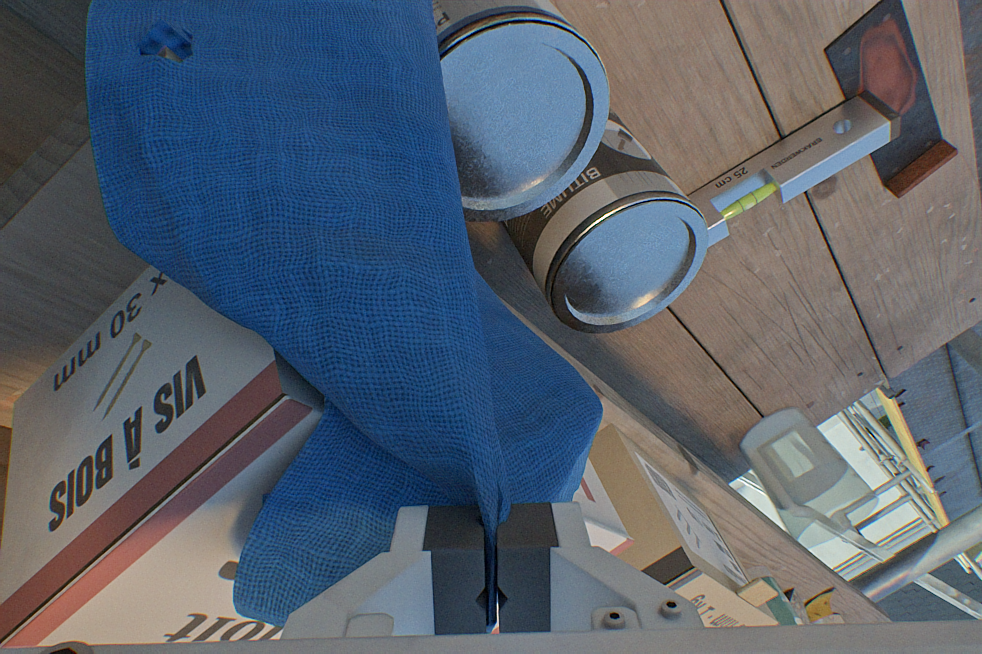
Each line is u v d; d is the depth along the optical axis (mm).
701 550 309
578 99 362
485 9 324
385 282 132
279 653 78
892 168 668
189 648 79
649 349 745
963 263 844
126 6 159
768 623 362
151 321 170
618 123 493
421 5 188
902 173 672
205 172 139
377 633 92
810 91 571
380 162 147
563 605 112
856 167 656
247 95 150
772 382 886
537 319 650
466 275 141
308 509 142
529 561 114
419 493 150
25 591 155
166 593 159
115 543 145
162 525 142
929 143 661
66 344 190
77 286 180
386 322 128
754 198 583
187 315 162
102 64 149
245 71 153
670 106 533
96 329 186
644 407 823
